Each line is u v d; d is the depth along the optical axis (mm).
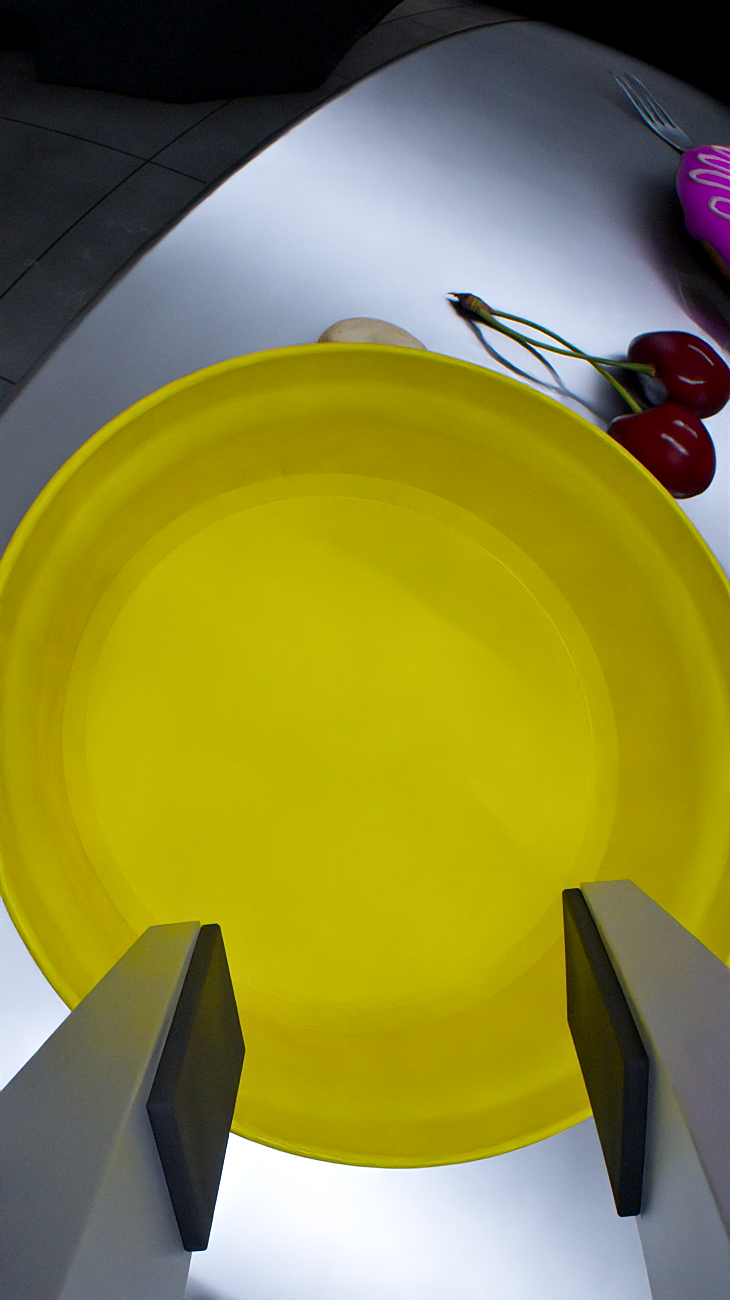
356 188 175
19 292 914
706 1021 74
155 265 177
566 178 176
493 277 184
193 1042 93
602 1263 240
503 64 159
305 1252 229
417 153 172
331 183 174
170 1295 86
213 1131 98
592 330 190
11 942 207
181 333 182
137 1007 95
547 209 179
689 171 153
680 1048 72
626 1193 82
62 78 788
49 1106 83
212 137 872
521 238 182
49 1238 68
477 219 180
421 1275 234
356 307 184
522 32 149
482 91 165
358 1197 228
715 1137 62
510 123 169
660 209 180
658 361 176
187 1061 91
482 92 165
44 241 898
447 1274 235
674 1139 68
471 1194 231
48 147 854
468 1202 231
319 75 787
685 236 183
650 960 85
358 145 171
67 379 182
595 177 176
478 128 170
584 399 194
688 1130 64
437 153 173
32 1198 72
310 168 172
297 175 173
